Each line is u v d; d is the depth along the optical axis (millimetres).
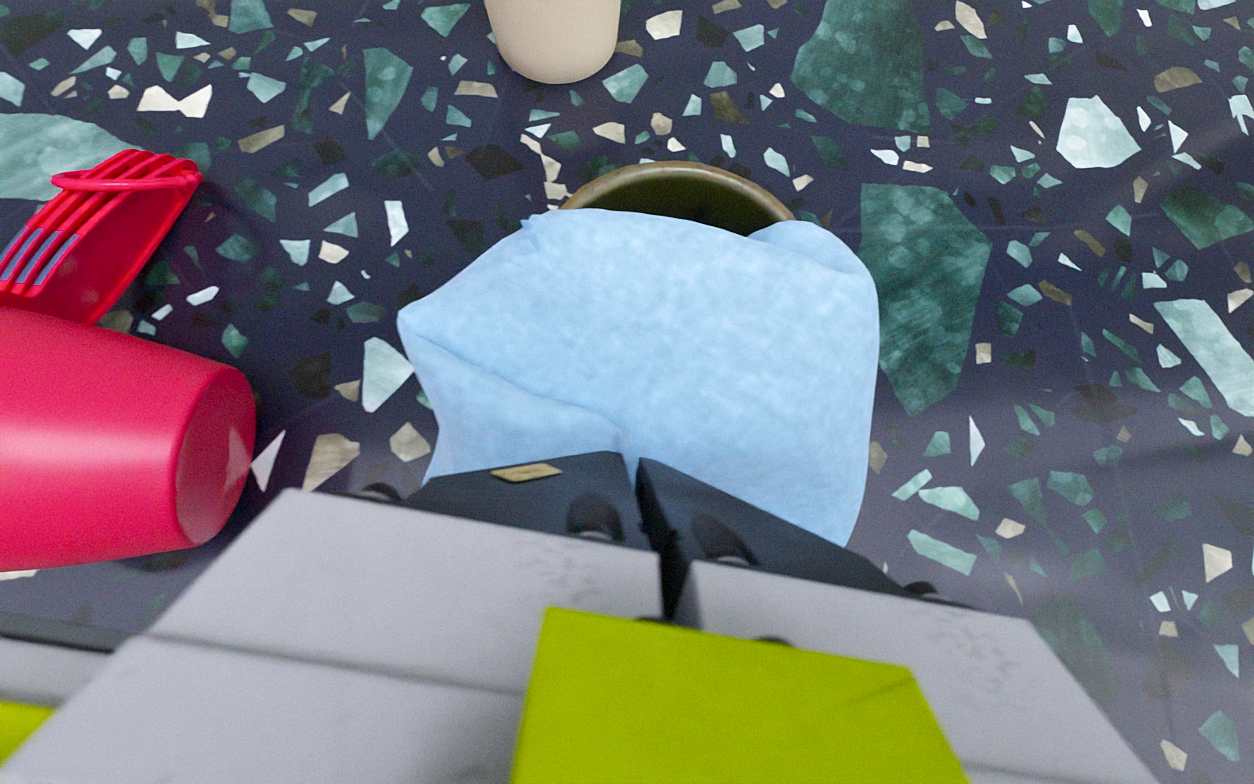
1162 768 186
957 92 262
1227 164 256
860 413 159
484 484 82
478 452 136
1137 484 213
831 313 145
